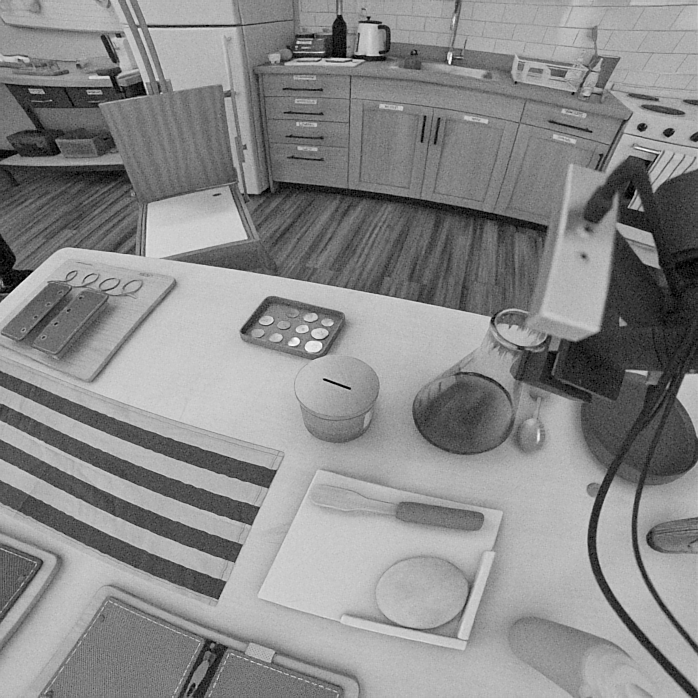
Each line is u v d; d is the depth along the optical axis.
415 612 0.331
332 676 0.296
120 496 0.426
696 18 1.338
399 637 0.331
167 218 1.148
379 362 0.574
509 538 0.407
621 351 0.210
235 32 1.321
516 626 0.327
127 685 0.284
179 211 1.174
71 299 0.635
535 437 0.494
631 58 1.471
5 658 0.306
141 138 0.978
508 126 1.532
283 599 0.349
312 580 0.365
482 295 1.705
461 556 0.383
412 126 1.684
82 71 1.832
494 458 0.478
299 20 1.688
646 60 1.464
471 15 1.494
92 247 1.933
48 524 0.390
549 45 1.514
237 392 0.536
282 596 0.351
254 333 0.598
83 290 0.610
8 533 0.378
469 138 1.659
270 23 1.496
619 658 0.220
